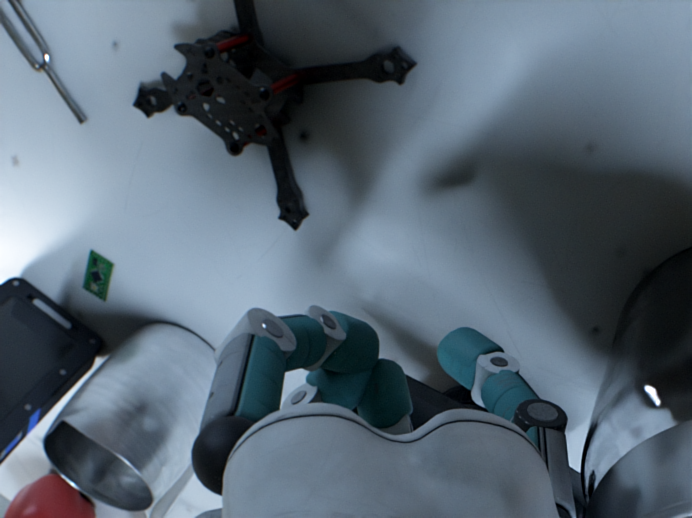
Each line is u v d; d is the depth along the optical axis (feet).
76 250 1.185
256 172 1.035
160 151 1.020
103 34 0.872
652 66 0.844
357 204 1.057
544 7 0.807
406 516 0.443
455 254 1.099
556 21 0.819
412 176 1.011
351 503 0.427
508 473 0.475
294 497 0.421
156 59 0.903
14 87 0.939
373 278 1.154
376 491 0.438
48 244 1.181
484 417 0.493
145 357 1.199
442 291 1.153
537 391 1.274
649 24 0.804
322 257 1.137
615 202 0.995
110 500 1.264
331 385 0.774
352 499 0.428
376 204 1.053
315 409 0.456
